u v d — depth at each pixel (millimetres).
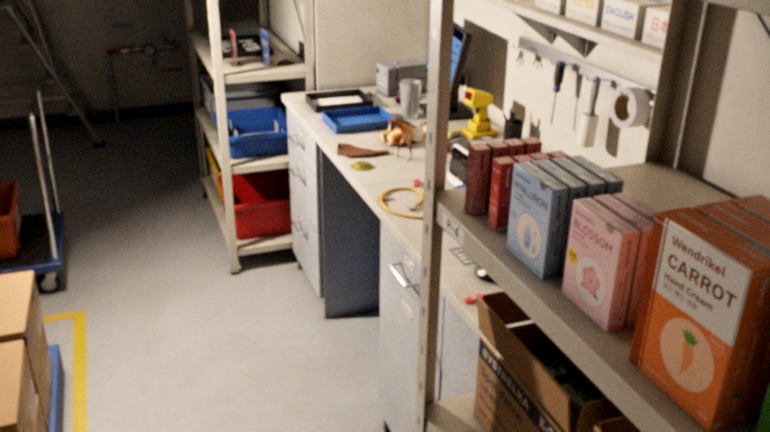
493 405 1212
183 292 3520
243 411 2770
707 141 1199
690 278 662
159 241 3983
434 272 1214
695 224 671
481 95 2784
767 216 688
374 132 2900
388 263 2317
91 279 3617
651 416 699
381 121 2919
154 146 5283
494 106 3021
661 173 1227
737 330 621
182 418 2731
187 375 2958
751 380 656
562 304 860
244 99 3897
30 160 5010
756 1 524
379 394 2605
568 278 866
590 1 2015
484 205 1071
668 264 687
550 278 910
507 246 979
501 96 2955
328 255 3203
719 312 635
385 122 2927
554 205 867
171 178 4763
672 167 1251
